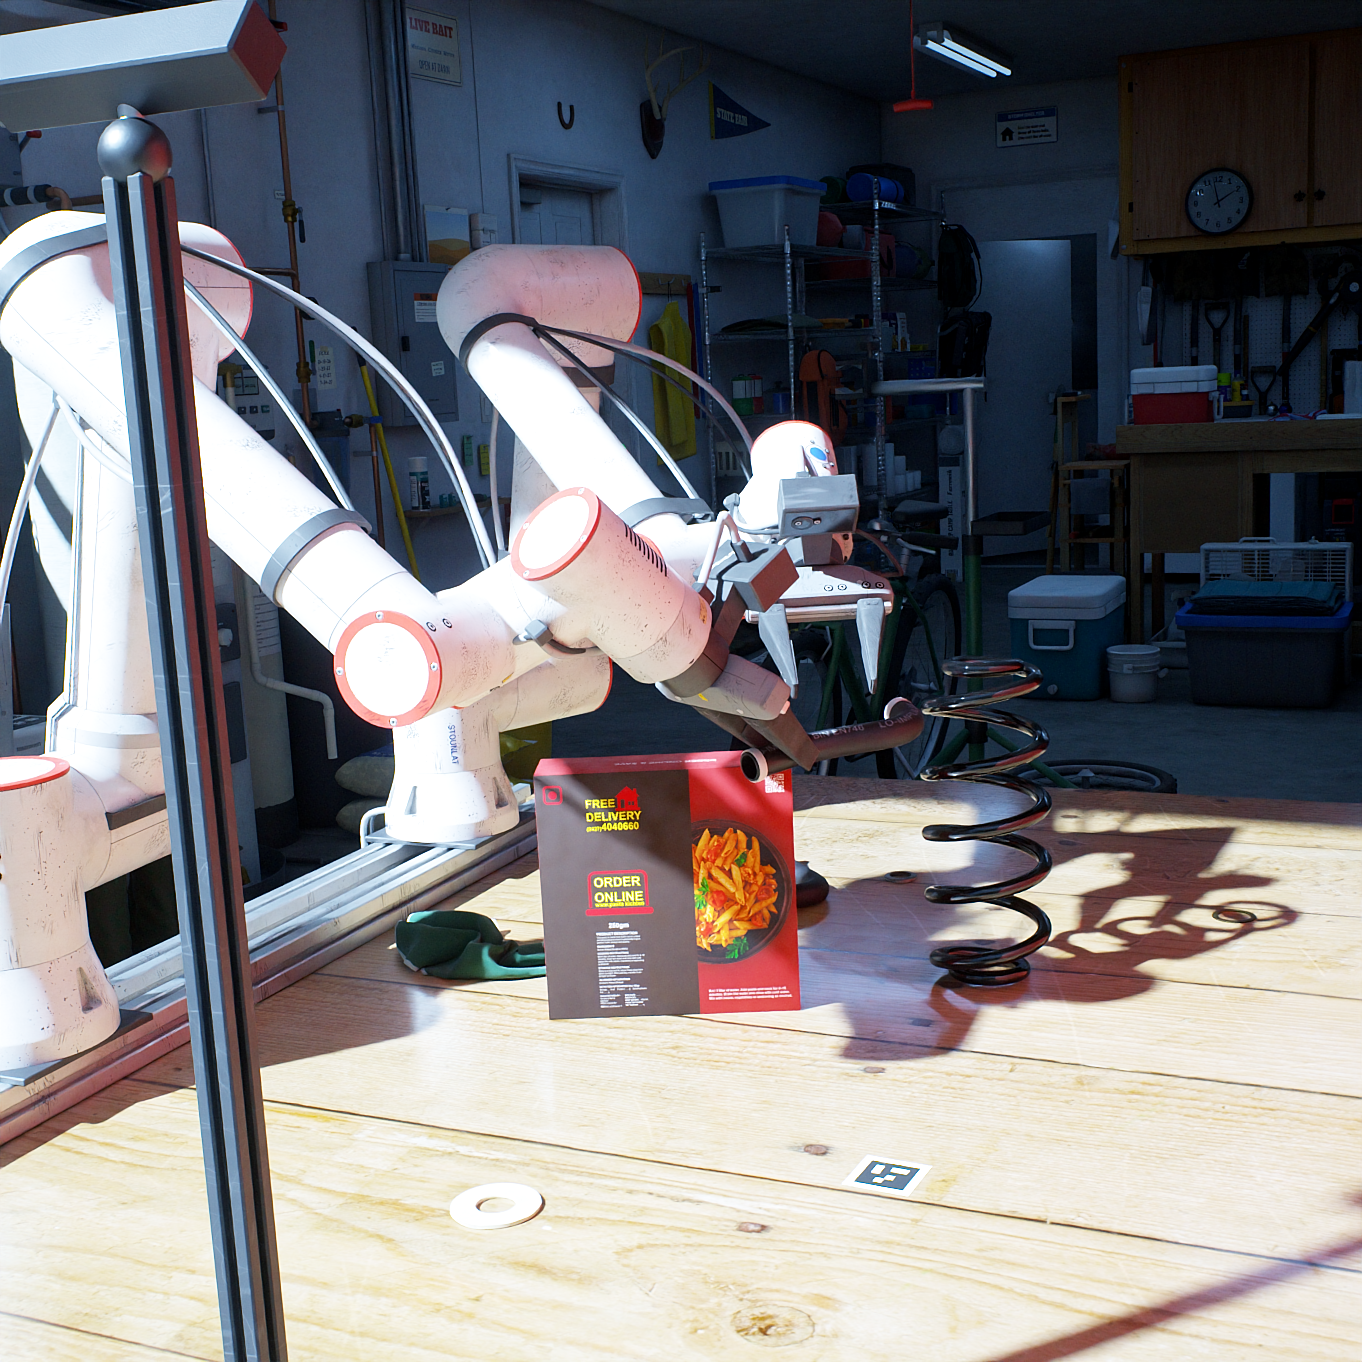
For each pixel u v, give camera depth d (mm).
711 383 8152
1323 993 1457
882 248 9259
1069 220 9980
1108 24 8201
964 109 10125
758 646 7925
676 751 5941
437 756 1896
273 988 1581
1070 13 7882
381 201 5829
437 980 1598
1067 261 10683
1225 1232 1076
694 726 6338
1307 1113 1234
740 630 8113
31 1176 1237
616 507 1638
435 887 1833
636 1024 1466
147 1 4633
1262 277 9598
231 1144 730
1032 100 9952
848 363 4412
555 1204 1156
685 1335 992
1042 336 10660
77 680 1422
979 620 4416
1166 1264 1042
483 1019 1495
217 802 716
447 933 1636
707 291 8079
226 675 4367
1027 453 10720
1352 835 1911
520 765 5481
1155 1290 1014
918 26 8009
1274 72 8771
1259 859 1840
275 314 5392
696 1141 1239
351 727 5135
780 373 9075
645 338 7668
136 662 1416
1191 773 5280
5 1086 1297
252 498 1183
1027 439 10705
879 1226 1105
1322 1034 1372
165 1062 1435
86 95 664
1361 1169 1148
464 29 6293
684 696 1319
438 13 6135
